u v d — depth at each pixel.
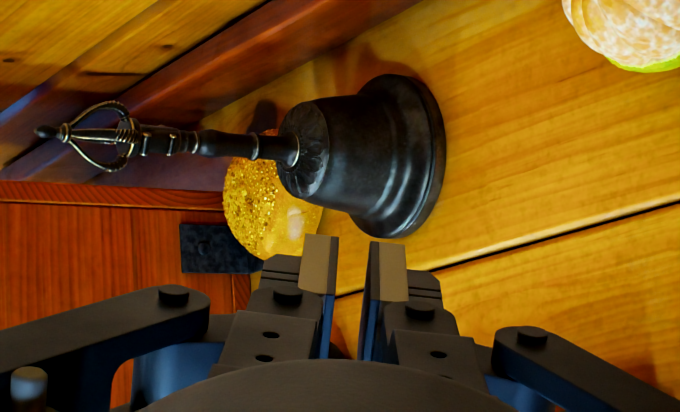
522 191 0.658
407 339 0.215
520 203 0.658
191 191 0.848
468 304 0.686
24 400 0.198
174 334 0.227
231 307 0.846
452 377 0.203
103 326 0.219
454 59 0.704
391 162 0.702
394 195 0.709
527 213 0.654
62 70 0.873
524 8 0.662
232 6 0.770
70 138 0.638
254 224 0.791
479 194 0.683
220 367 0.190
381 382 0.145
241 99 0.878
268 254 0.799
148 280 0.821
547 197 0.643
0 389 0.199
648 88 0.595
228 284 0.848
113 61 0.848
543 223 0.645
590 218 0.620
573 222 0.629
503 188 0.669
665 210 0.584
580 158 0.627
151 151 0.658
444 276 0.703
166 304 0.231
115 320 0.222
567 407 0.220
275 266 0.271
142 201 0.829
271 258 0.275
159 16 0.777
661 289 0.583
